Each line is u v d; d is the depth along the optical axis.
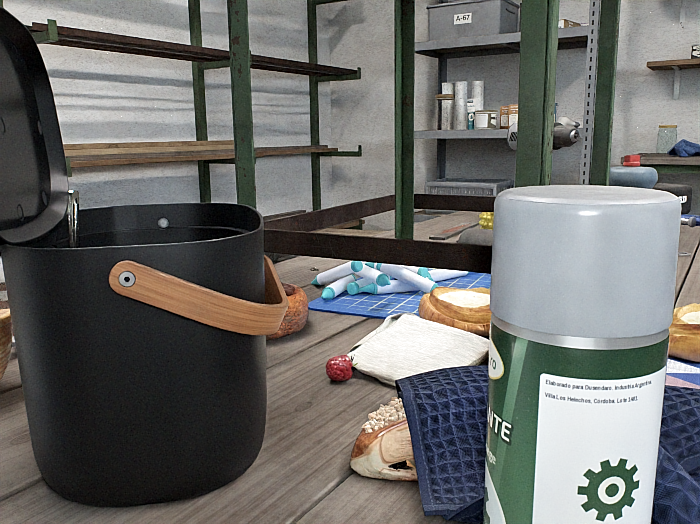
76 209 0.404
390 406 0.378
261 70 3.358
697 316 0.574
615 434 0.211
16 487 0.357
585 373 0.207
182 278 0.308
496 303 0.229
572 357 0.207
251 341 0.345
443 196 0.799
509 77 3.314
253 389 0.352
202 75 2.949
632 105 3.022
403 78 0.795
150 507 0.337
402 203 0.828
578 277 0.201
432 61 3.528
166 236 0.492
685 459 0.300
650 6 2.904
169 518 0.327
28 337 0.312
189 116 2.958
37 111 0.444
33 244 0.389
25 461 0.386
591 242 0.198
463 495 0.329
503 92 3.346
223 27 3.088
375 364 0.511
